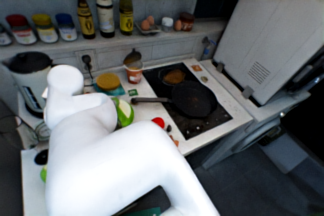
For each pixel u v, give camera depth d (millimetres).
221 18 1165
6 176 550
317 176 1708
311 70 731
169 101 769
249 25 834
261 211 1391
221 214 1322
